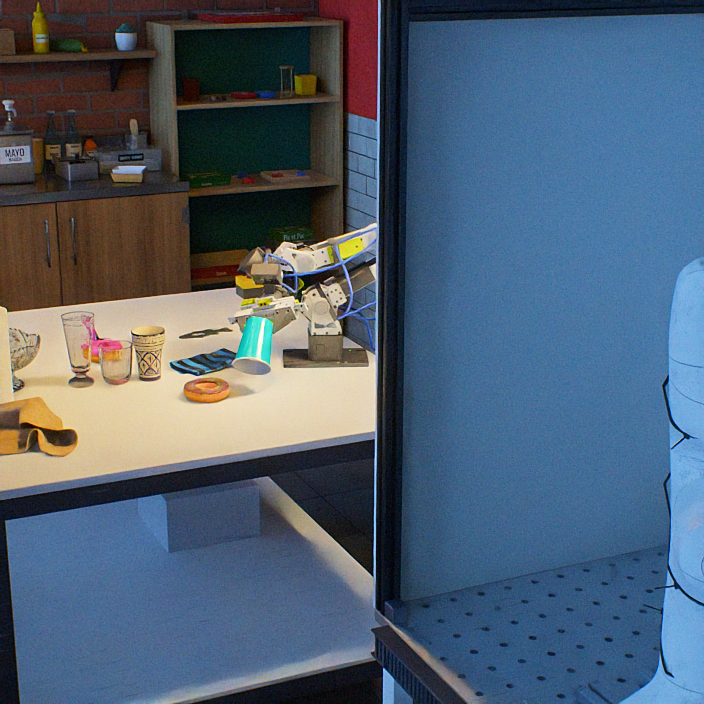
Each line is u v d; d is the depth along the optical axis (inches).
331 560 138.58
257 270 124.87
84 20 206.12
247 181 214.49
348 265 223.47
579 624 80.90
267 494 154.86
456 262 78.47
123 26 204.21
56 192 189.50
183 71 214.31
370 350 219.82
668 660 60.87
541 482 85.50
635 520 89.64
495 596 84.31
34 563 137.93
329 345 129.95
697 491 57.94
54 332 141.19
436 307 78.74
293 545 141.97
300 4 219.95
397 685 82.86
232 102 207.26
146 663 119.06
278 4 218.32
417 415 80.25
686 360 56.28
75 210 191.87
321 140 222.59
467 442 82.29
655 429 88.19
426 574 83.74
